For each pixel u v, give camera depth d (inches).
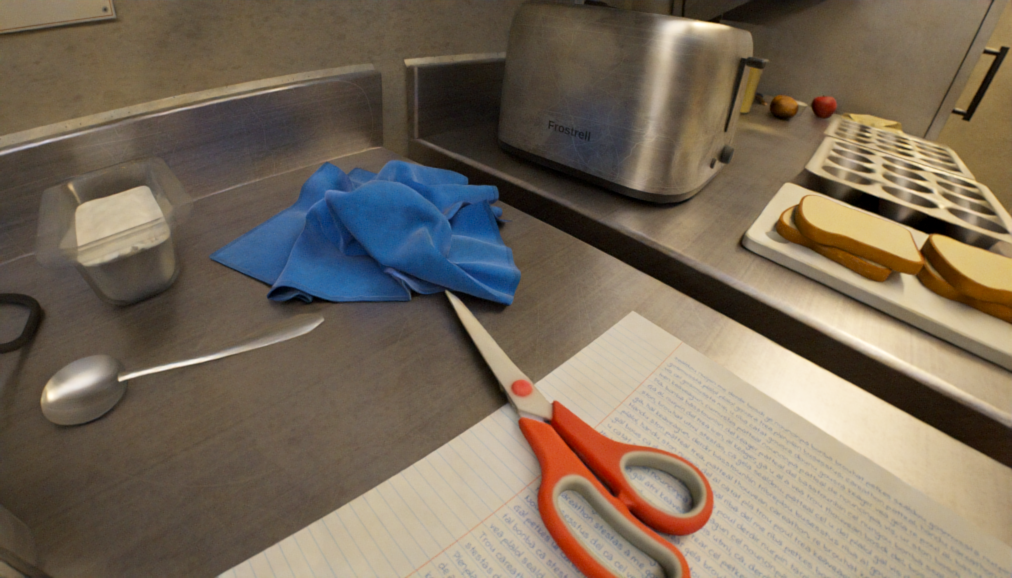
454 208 14.02
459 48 23.39
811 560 5.50
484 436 7.96
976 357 9.26
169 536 5.84
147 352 9.30
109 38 12.47
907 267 11.11
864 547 5.55
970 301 10.51
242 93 16.04
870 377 9.90
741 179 20.54
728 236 15.05
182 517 6.14
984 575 4.86
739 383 8.91
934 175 20.79
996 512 5.71
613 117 16.10
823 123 37.50
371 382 9.07
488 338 9.89
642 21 14.06
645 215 16.21
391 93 21.87
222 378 8.86
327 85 18.26
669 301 11.62
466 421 8.29
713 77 14.26
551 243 14.15
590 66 15.98
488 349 9.53
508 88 19.62
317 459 7.39
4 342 9.08
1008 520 5.55
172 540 5.79
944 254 11.47
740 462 7.19
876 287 11.44
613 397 8.73
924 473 6.57
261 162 17.80
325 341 10.06
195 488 6.62
